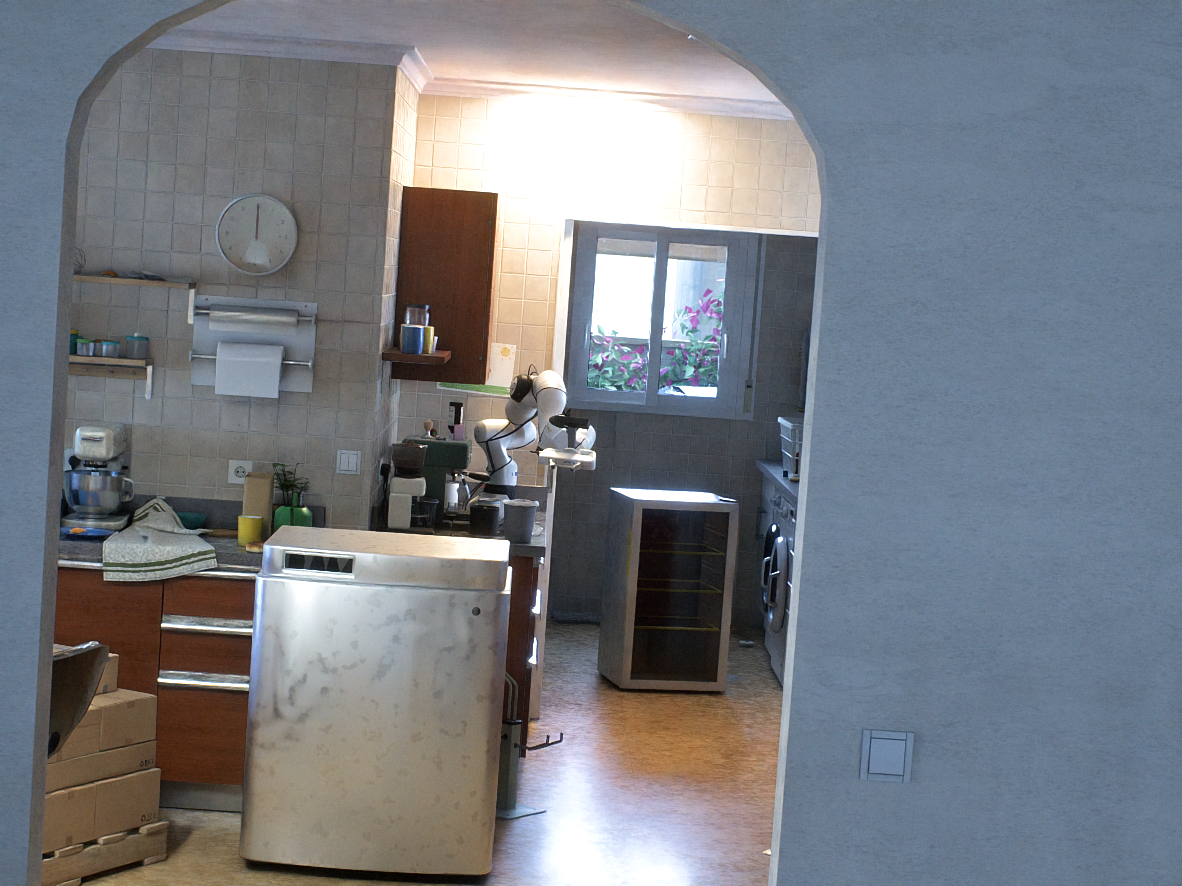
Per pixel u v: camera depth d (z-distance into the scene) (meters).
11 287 3.791
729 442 12.828
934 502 3.838
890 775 3.862
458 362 9.047
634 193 9.613
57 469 3.887
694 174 9.611
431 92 9.562
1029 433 3.831
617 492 10.849
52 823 6.733
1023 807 3.878
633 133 9.595
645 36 7.275
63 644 7.761
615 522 10.857
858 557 3.843
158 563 7.708
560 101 9.571
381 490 8.958
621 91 9.521
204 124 8.242
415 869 7.103
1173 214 3.807
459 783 7.099
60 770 6.774
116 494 8.013
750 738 9.753
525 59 8.393
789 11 3.774
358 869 7.095
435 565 7.063
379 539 7.399
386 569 7.055
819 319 3.822
